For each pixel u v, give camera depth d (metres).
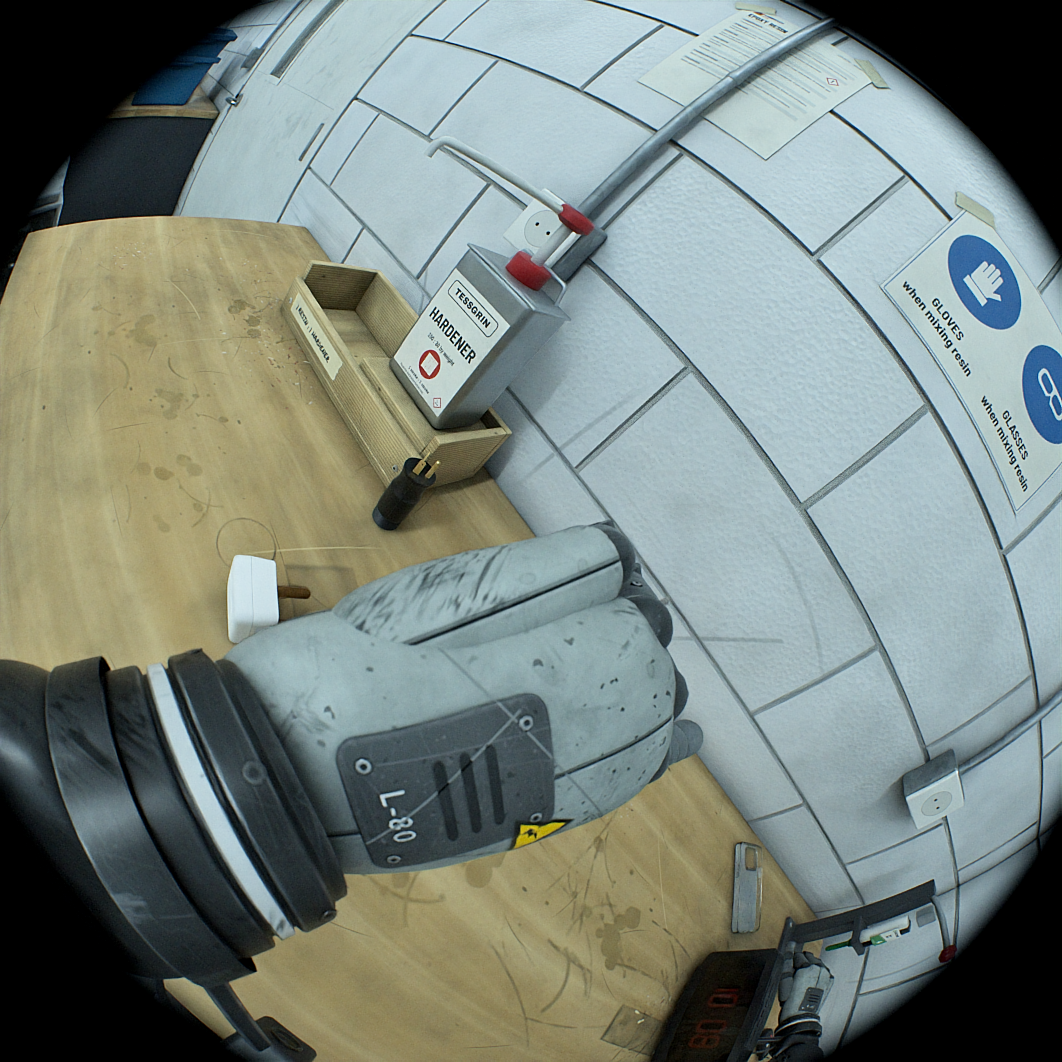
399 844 0.070
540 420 0.590
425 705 0.074
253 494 0.378
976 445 0.312
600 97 0.400
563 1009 0.245
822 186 0.319
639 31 0.321
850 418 0.394
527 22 0.379
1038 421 0.247
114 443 0.287
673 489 0.524
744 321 0.426
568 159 0.458
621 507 0.564
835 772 0.482
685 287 0.448
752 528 0.485
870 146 0.258
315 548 0.397
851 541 0.424
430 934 0.248
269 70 0.708
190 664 0.059
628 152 0.418
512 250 0.540
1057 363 0.203
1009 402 0.269
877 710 0.437
